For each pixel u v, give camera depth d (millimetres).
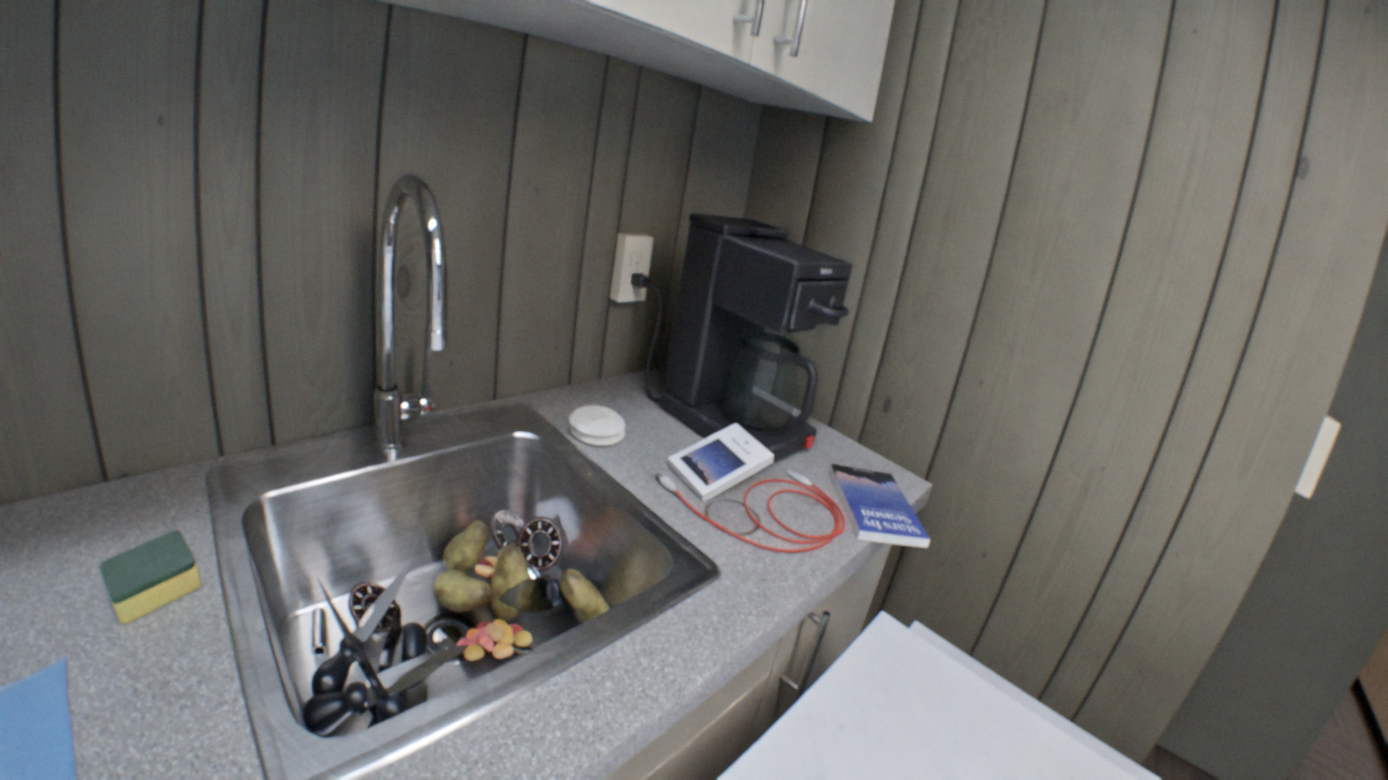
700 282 972
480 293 895
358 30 613
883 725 645
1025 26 850
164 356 550
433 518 810
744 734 839
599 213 1024
